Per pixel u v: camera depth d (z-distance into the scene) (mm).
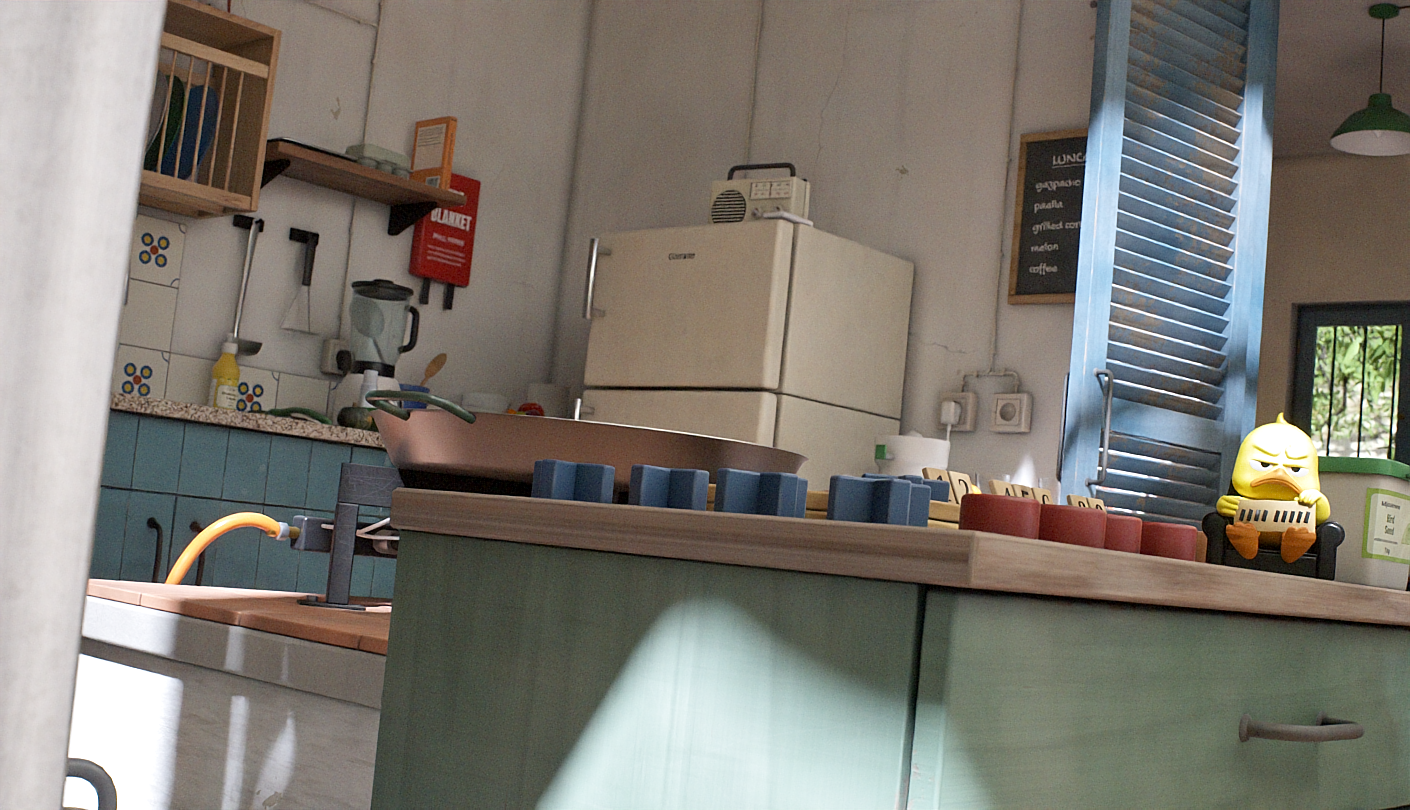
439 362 4150
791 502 867
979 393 3632
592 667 859
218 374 3658
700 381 3495
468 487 1535
